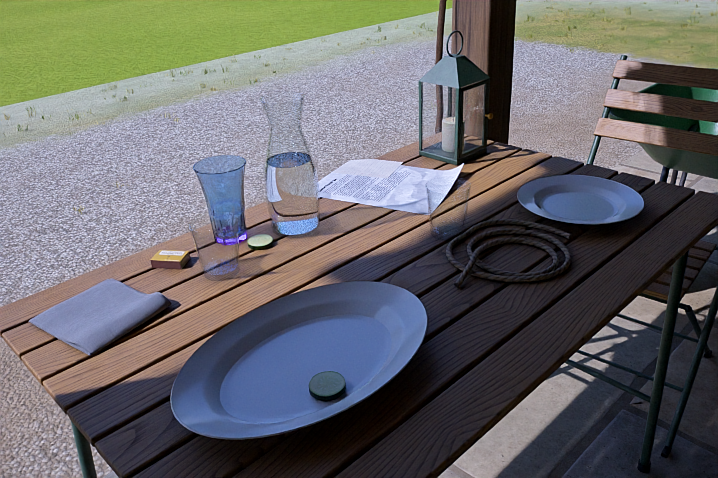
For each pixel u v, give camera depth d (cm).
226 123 424.6
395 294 89.9
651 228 109.5
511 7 179.7
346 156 356.9
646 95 170.0
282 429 67.5
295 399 74.9
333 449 68.3
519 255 103.3
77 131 426.1
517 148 147.3
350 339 84.7
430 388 76.1
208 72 564.2
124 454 69.2
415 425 70.9
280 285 98.8
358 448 68.3
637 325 204.9
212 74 556.5
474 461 158.6
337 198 127.0
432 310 90.7
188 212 300.4
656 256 100.9
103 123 437.8
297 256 107.1
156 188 329.0
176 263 104.4
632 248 103.5
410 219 117.1
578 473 153.7
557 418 170.1
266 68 566.8
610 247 104.1
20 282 249.8
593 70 502.2
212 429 68.1
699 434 162.6
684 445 159.7
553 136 369.3
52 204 317.2
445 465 66.2
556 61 535.5
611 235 107.8
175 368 81.9
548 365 78.8
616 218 109.1
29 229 292.7
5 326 92.5
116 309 93.5
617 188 120.1
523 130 381.4
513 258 102.6
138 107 472.0
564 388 180.4
